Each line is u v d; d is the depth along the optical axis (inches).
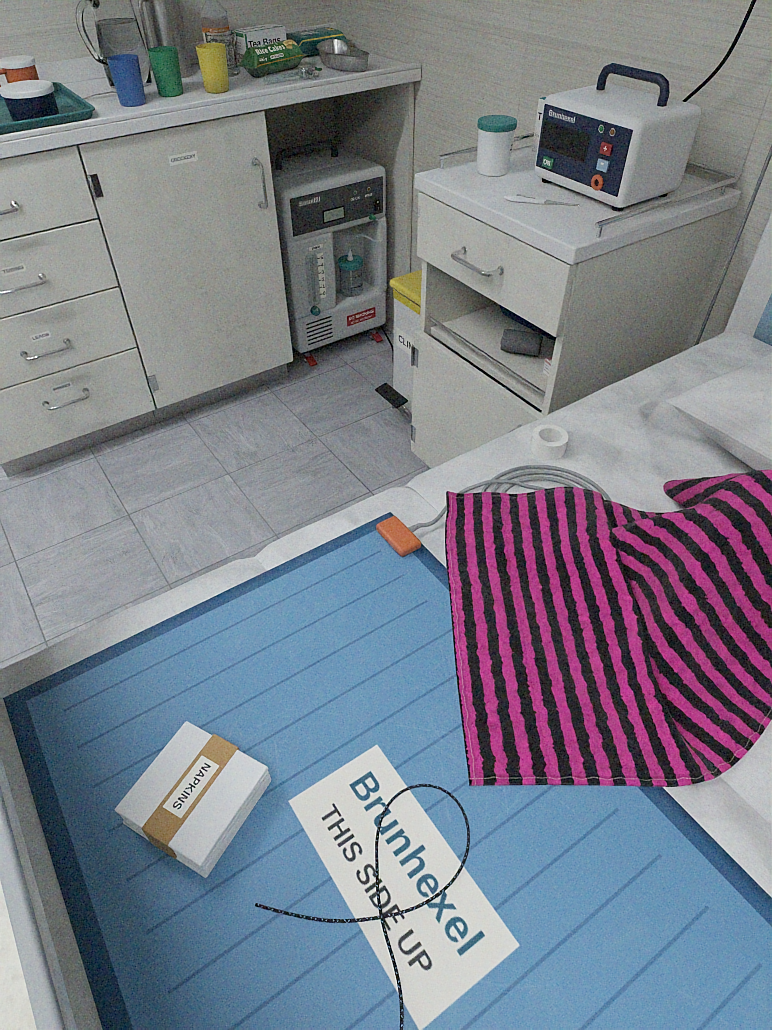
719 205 49.40
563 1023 19.84
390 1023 19.91
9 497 75.16
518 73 62.95
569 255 43.96
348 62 71.38
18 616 63.32
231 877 22.83
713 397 35.67
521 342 58.25
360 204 82.16
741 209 50.92
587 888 22.40
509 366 58.70
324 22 81.84
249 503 73.81
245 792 23.52
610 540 30.68
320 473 77.17
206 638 29.81
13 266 62.72
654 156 45.31
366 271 92.70
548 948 21.20
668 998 20.23
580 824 23.87
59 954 21.44
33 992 11.49
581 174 47.95
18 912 12.37
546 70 60.29
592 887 22.42
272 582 32.03
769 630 27.58
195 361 79.41
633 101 46.15
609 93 47.74
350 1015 20.06
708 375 44.12
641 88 53.63
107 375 74.29
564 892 22.33
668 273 51.33
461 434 63.99
